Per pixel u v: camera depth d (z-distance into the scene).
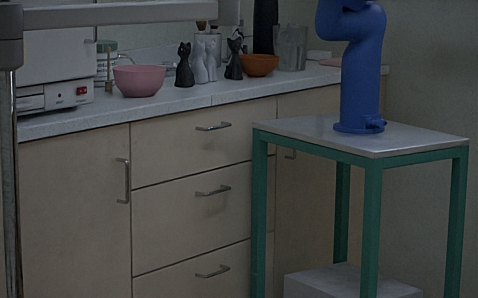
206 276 2.721
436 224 3.304
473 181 3.200
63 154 2.312
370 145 2.503
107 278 2.484
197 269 2.739
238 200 2.826
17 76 2.218
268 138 2.734
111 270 2.491
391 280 2.814
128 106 2.461
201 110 2.648
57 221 2.331
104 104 2.485
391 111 3.323
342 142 2.531
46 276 2.331
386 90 3.319
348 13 2.559
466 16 3.108
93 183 2.398
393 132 2.666
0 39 1.197
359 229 3.331
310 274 2.852
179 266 2.681
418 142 2.550
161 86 2.604
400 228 3.384
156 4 1.314
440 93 3.209
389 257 3.429
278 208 2.974
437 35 3.177
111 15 1.280
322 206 3.146
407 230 3.370
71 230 2.368
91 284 2.446
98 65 2.721
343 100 2.653
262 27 3.165
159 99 2.564
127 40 3.027
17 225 1.264
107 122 2.385
